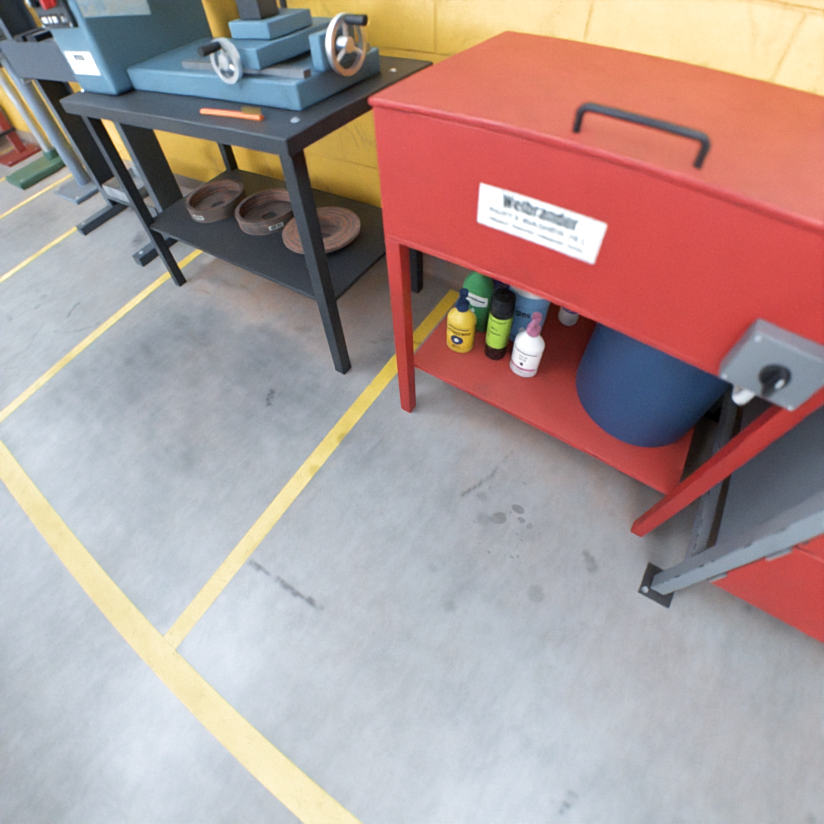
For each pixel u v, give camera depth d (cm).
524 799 77.3
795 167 45.4
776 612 74.5
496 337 108.0
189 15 106.6
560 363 114.3
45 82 164.2
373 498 118.4
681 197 46.2
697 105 56.7
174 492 121.5
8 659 94.9
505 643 95.5
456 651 95.3
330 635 98.6
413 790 79.4
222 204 143.5
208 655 96.2
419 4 94.0
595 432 102.0
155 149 164.7
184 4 103.9
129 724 87.2
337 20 72.6
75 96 109.6
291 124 78.1
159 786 80.2
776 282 45.9
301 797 79.2
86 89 108.1
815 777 73.6
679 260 51.9
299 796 79.3
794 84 66.4
